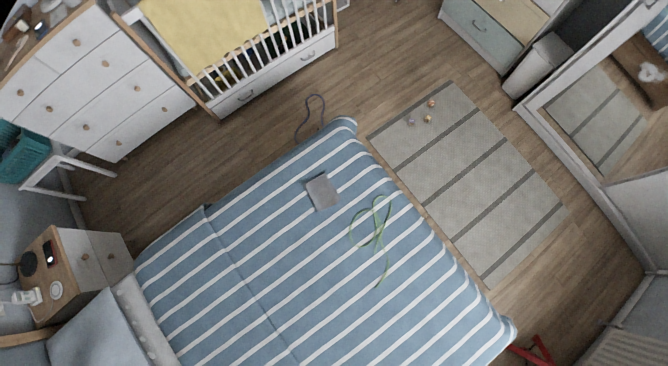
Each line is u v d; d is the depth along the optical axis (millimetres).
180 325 882
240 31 1220
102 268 1151
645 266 1418
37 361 796
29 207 1224
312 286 931
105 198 1601
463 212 1537
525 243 1490
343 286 931
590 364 1164
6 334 759
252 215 992
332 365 876
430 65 1768
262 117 1700
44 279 954
